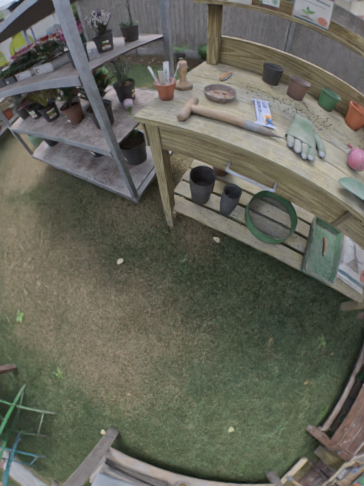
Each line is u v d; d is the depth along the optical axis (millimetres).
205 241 1240
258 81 572
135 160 1181
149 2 1465
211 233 1257
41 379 915
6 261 1257
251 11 1197
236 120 435
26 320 1078
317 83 485
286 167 401
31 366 942
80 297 1144
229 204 900
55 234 1323
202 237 1242
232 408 834
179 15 1653
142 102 915
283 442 649
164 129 534
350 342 878
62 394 889
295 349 945
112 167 1246
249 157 474
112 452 572
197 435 767
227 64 640
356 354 833
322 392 770
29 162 1660
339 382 778
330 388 769
